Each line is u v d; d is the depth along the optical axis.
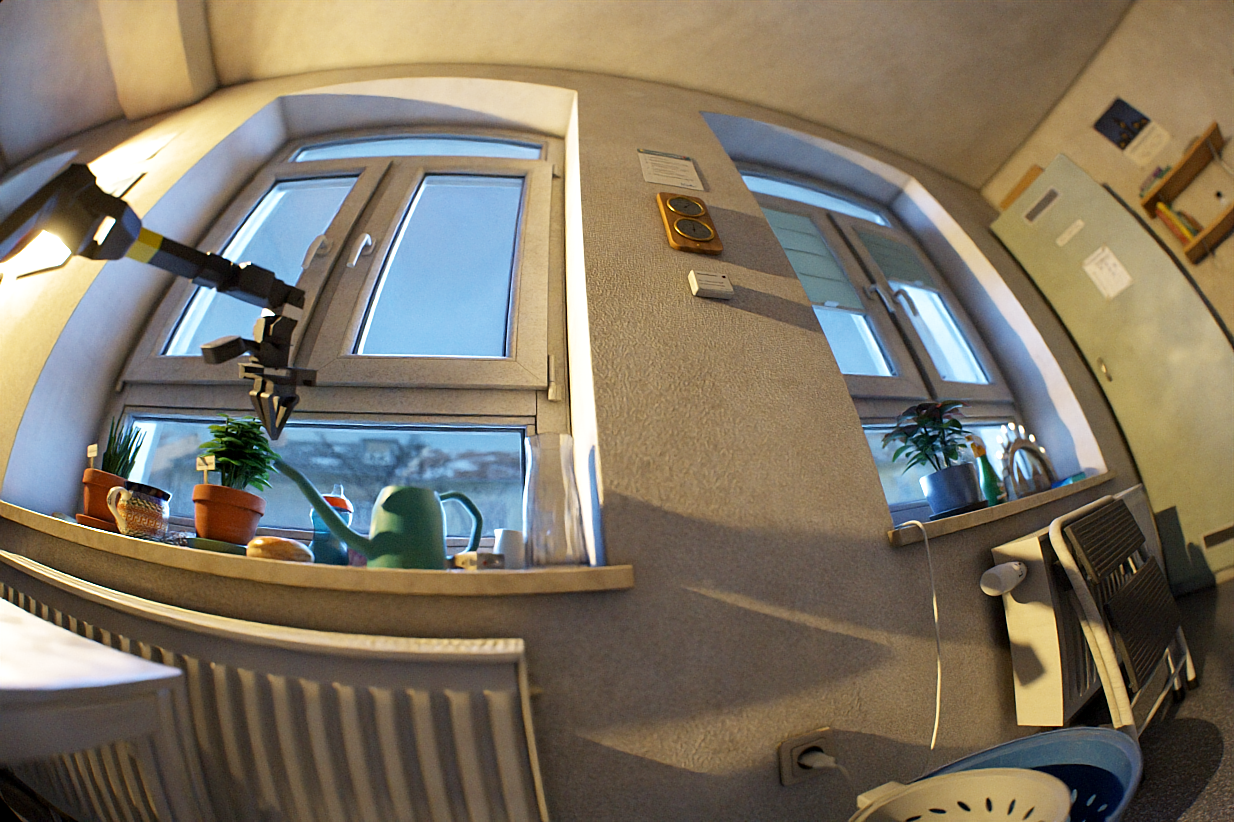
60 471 0.398
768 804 0.352
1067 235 1.202
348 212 0.983
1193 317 0.717
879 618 0.526
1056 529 0.489
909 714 0.446
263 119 0.948
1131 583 0.399
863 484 0.644
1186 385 0.767
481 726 0.278
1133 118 0.887
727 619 0.490
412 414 0.779
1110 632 0.444
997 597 0.583
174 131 0.784
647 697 0.419
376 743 0.243
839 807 0.352
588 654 0.435
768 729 0.416
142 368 0.616
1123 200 1.145
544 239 1.069
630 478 0.564
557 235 1.120
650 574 0.503
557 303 0.990
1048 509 0.731
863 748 0.410
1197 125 0.546
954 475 0.773
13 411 0.290
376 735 0.247
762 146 1.610
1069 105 1.224
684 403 0.646
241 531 0.457
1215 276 0.756
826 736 0.410
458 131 1.361
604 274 0.752
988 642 0.531
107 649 0.148
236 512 0.456
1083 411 1.012
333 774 0.207
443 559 0.515
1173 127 0.688
